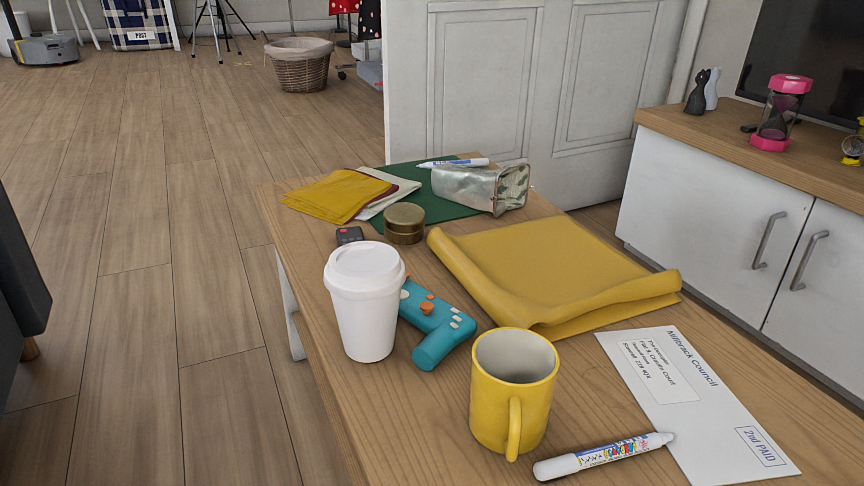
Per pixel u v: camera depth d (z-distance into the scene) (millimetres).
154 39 4143
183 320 1347
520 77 1543
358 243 613
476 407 511
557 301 720
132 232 1725
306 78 3132
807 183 1070
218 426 1065
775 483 499
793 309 1171
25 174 2102
